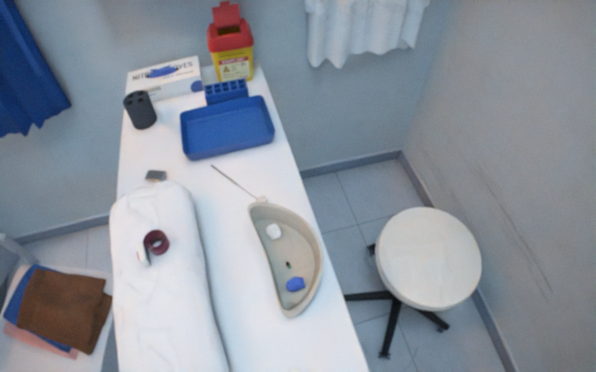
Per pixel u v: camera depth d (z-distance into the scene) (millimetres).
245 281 664
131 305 545
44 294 883
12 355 794
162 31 931
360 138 1638
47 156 1143
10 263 886
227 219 745
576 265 817
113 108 1092
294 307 615
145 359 492
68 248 1499
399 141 1746
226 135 887
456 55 1162
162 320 531
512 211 1070
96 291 925
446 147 1393
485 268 1282
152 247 583
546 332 965
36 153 1110
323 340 599
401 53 1266
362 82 1344
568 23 666
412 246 977
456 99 1241
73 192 1346
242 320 618
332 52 1108
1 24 661
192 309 550
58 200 1351
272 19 1013
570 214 819
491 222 1197
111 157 1268
